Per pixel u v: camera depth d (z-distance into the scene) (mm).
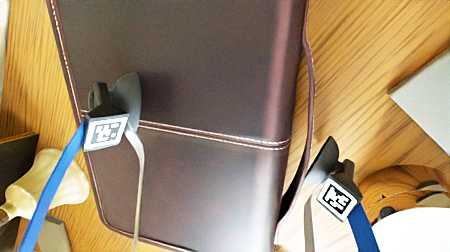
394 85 162
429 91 149
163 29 146
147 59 157
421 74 148
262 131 152
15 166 299
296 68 140
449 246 143
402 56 155
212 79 149
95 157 209
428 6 142
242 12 129
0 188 306
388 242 154
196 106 159
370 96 169
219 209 187
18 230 407
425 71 147
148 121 176
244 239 191
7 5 239
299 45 134
